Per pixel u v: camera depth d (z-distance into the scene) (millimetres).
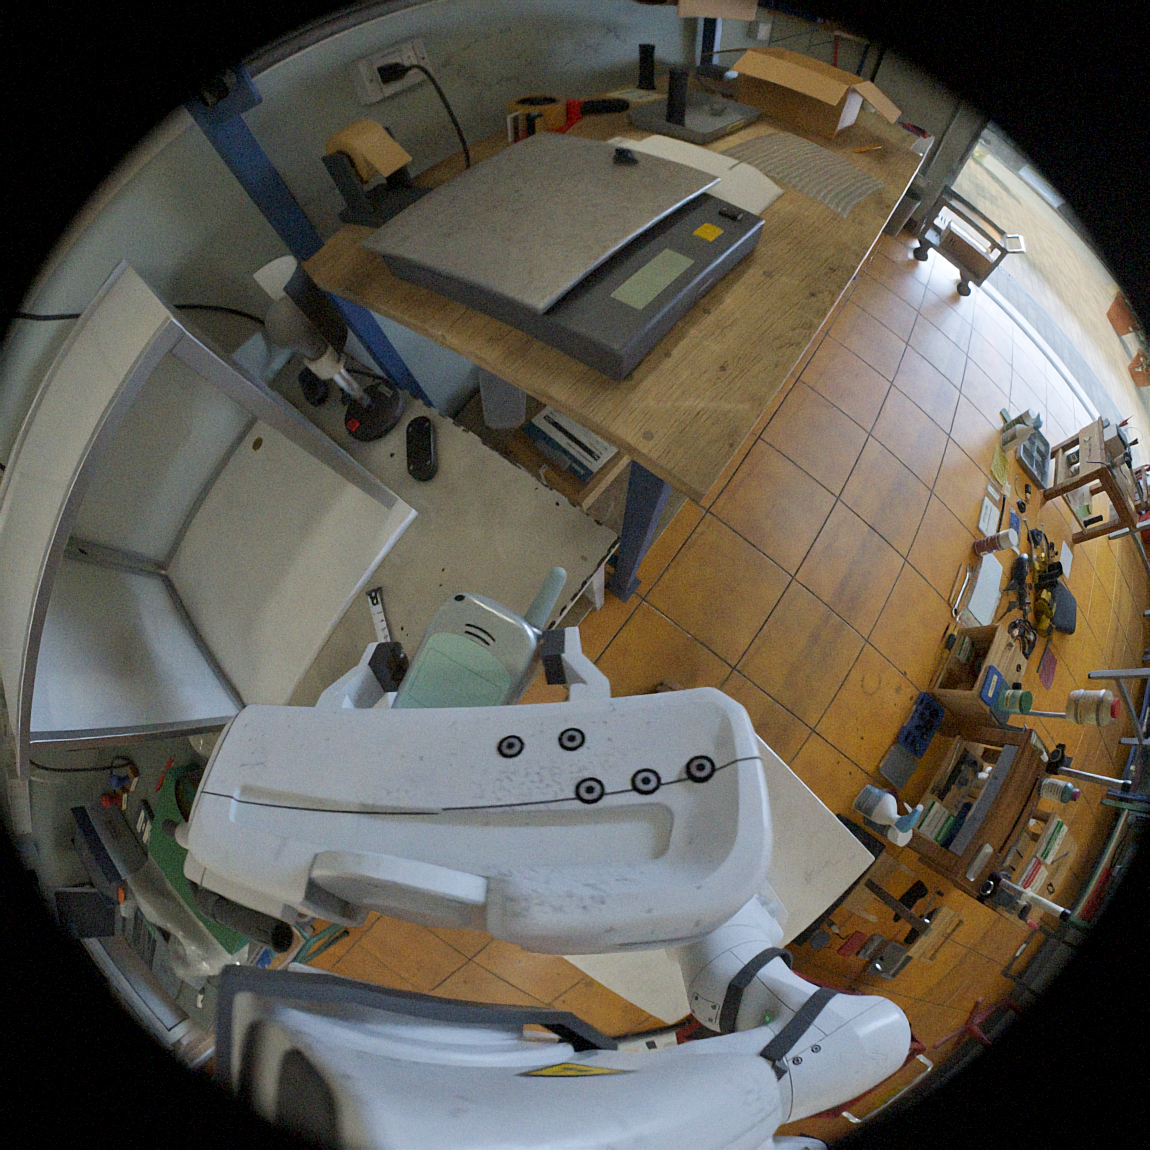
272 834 91
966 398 1233
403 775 110
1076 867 760
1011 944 758
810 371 1285
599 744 114
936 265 1374
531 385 340
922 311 1317
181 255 263
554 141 319
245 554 478
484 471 487
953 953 838
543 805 100
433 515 483
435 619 167
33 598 104
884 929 934
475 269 280
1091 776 405
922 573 1144
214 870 79
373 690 168
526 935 66
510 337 346
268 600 464
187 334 148
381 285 376
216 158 192
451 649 165
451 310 358
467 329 352
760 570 1189
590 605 986
